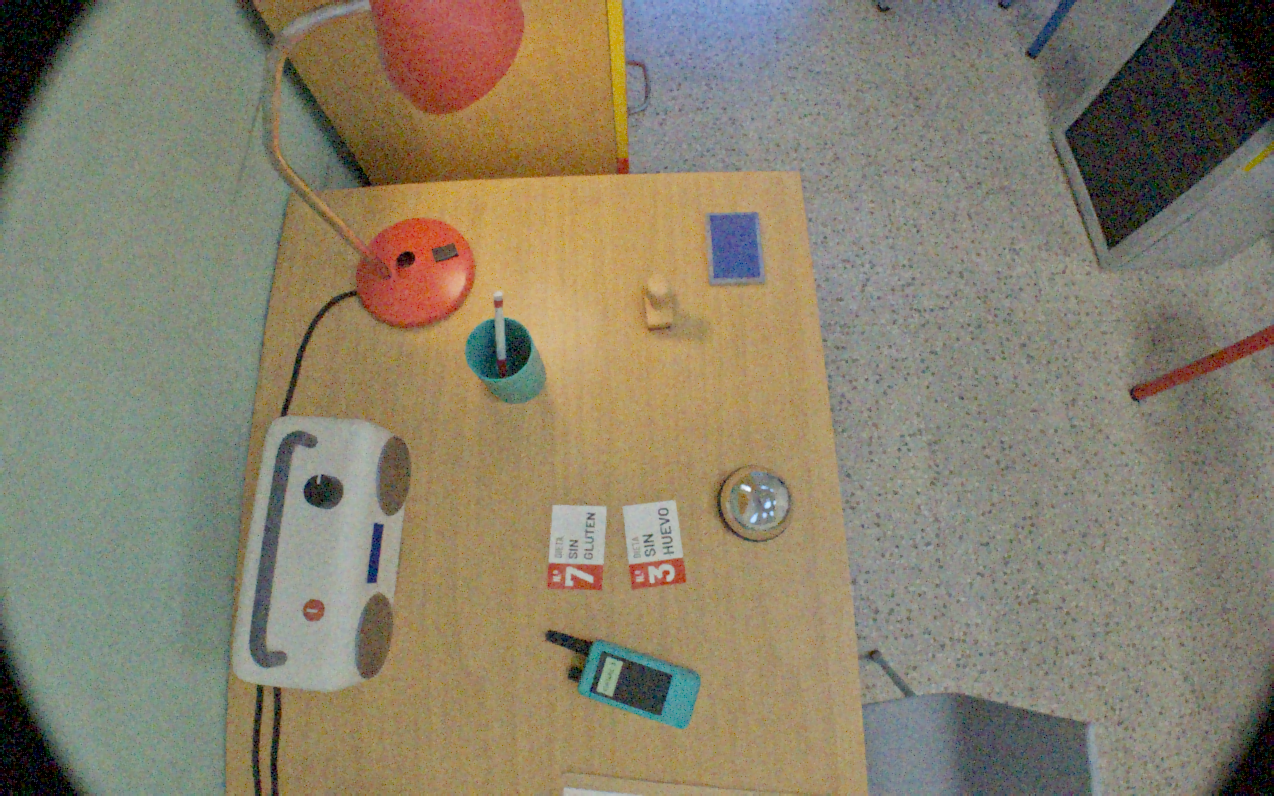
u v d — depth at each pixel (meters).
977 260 1.584
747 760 0.600
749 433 0.693
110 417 0.485
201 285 0.614
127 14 0.468
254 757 0.586
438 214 0.770
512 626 0.635
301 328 0.726
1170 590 1.346
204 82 0.602
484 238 0.760
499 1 0.426
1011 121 1.717
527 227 0.765
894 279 1.566
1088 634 1.323
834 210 1.621
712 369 0.714
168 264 0.562
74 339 0.445
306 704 0.609
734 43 1.782
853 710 0.613
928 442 1.448
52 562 0.410
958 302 1.549
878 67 1.763
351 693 0.614
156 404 0.545
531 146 0.915
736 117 1.703
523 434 0.692
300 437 0.531
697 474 0.680
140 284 0.524
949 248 1.593
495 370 0.708
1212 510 1.399
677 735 0.606
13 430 0.380
